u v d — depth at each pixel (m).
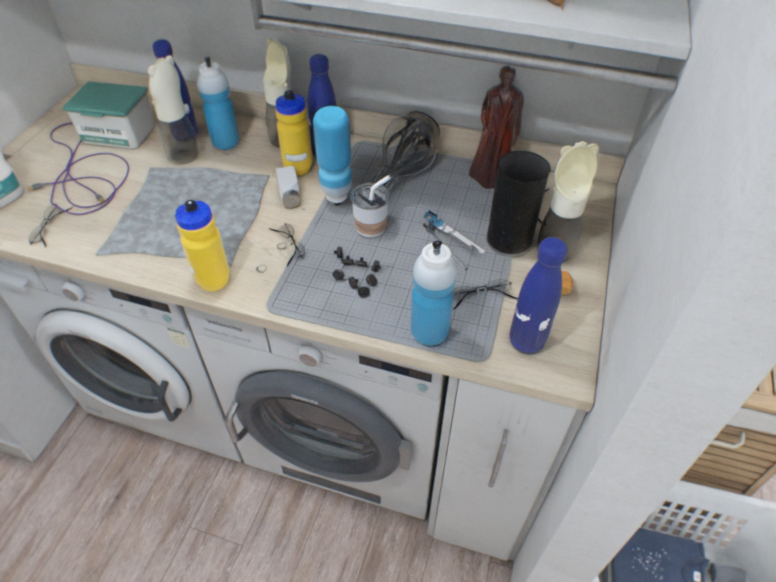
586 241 1.340
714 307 0.644
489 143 1.376
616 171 1.447
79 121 1.527
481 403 1.188
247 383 1.472
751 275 0.600
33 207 1.423
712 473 1.659
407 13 1.033
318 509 1.875
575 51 1.289
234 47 1.545
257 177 1.482
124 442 2.024
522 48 1.321
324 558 1.778
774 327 0.638
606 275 1.273
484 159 1.410
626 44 0.958
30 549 1.788
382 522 1.848
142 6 1.537
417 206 1.413
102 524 1.841
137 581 1.732
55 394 2.007
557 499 1.238
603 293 1.240
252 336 1.352
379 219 1.304
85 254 1.319
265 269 1.283
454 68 1.404
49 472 1.952
